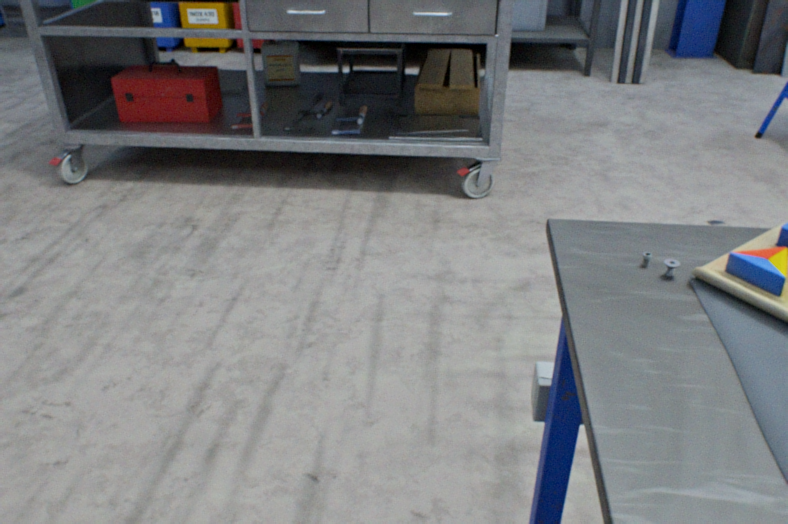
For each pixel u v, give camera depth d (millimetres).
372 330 2124
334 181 3111
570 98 4155
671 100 4105
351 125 3043
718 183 3058
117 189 3054
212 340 2087
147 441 1725
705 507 458
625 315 651
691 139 3536
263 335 2106
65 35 3024
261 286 2349
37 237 2669
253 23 2634
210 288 2341
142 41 3756
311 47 5339
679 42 4930
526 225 2723
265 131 2984
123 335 2112
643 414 535
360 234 2669
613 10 5091
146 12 3711
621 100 4113
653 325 636
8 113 3993
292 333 2114
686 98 4137
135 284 2366
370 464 1654
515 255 2518
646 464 491
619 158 3321
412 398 1855
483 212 2826
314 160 3330
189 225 2747
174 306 2248
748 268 668
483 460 1662
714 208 2841
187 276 2409
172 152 3437
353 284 2355
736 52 4698
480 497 1566
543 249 2555
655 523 447
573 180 3099
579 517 1516
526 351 2028
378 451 1690
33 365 1990
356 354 2022
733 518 450
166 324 2161
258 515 1528
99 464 1661
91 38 3238
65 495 1580
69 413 1815
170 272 2434
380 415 1799
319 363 1987
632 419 530
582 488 1586
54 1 5537
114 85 3021
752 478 479
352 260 2496
